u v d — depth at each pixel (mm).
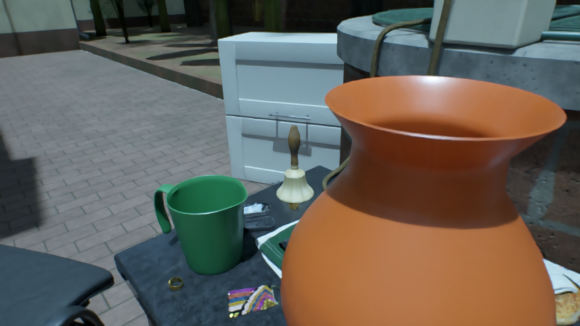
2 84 4488
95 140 2653
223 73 1787
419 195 259
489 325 250
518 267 267
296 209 727
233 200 606
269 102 1760
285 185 760
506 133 296
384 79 363
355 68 946
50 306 606
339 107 315
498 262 260
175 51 5839
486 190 258
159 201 589
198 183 601
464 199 255
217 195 615
